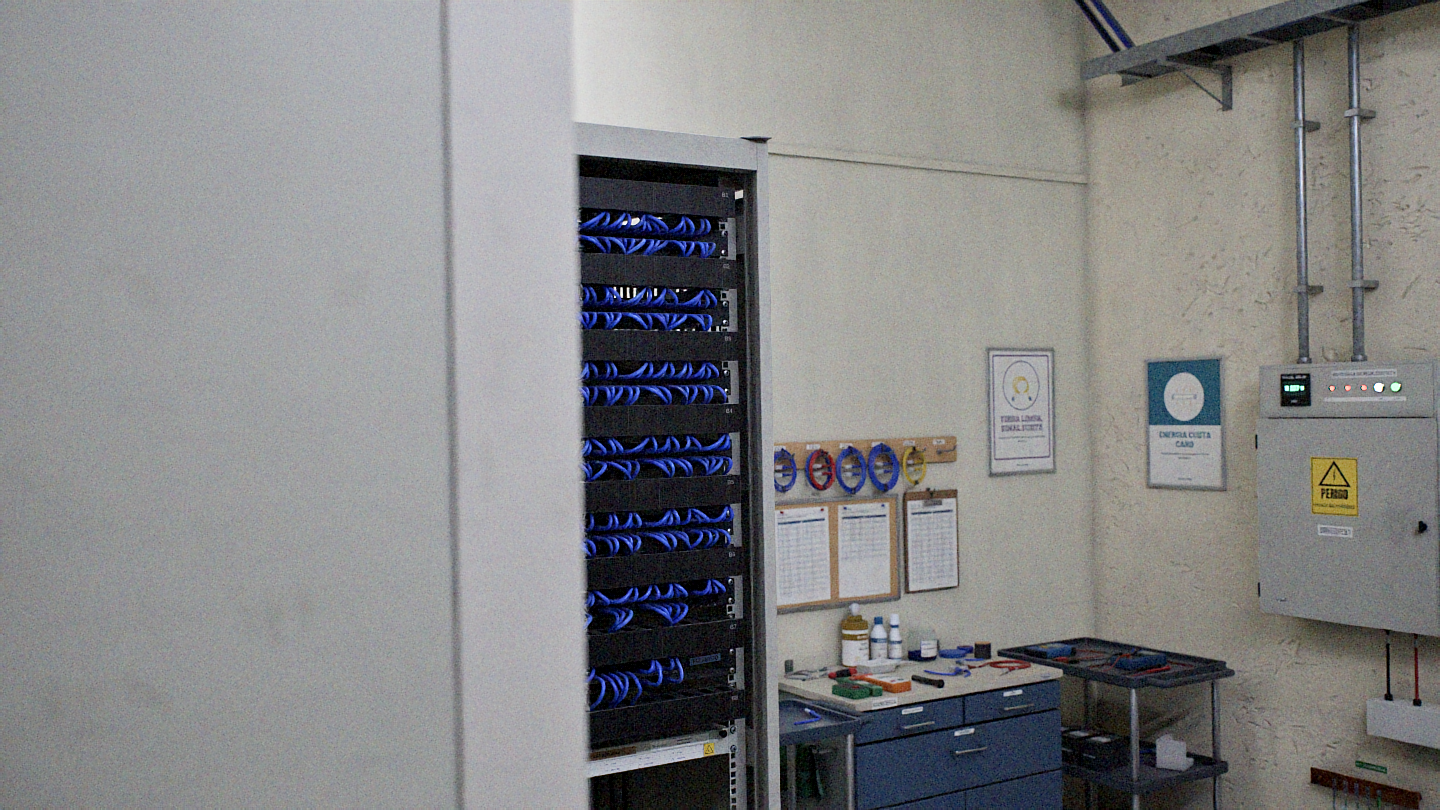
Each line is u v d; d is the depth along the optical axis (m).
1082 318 4.930
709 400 2.223
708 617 2.275
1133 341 4.774
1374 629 4.022
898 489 4.477
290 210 0.628
